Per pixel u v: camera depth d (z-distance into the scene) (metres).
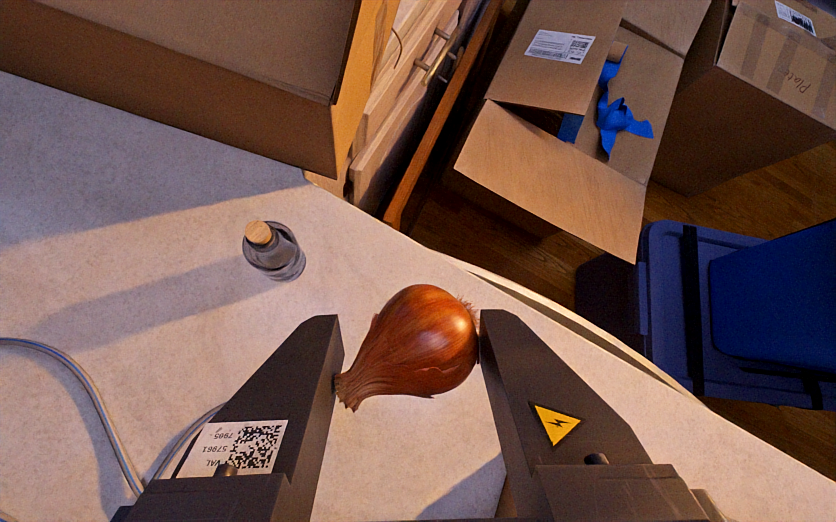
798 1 1.174
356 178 0.638
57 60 0.264
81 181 0.300
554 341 0.351
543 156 0.861
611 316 1.138
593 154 0.924
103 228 0.296
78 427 0.265
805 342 0.761
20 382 0.264
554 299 1.363
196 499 0.080
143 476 0.266
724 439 0.363
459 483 0.307
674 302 0.987
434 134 0.752
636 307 0.972
